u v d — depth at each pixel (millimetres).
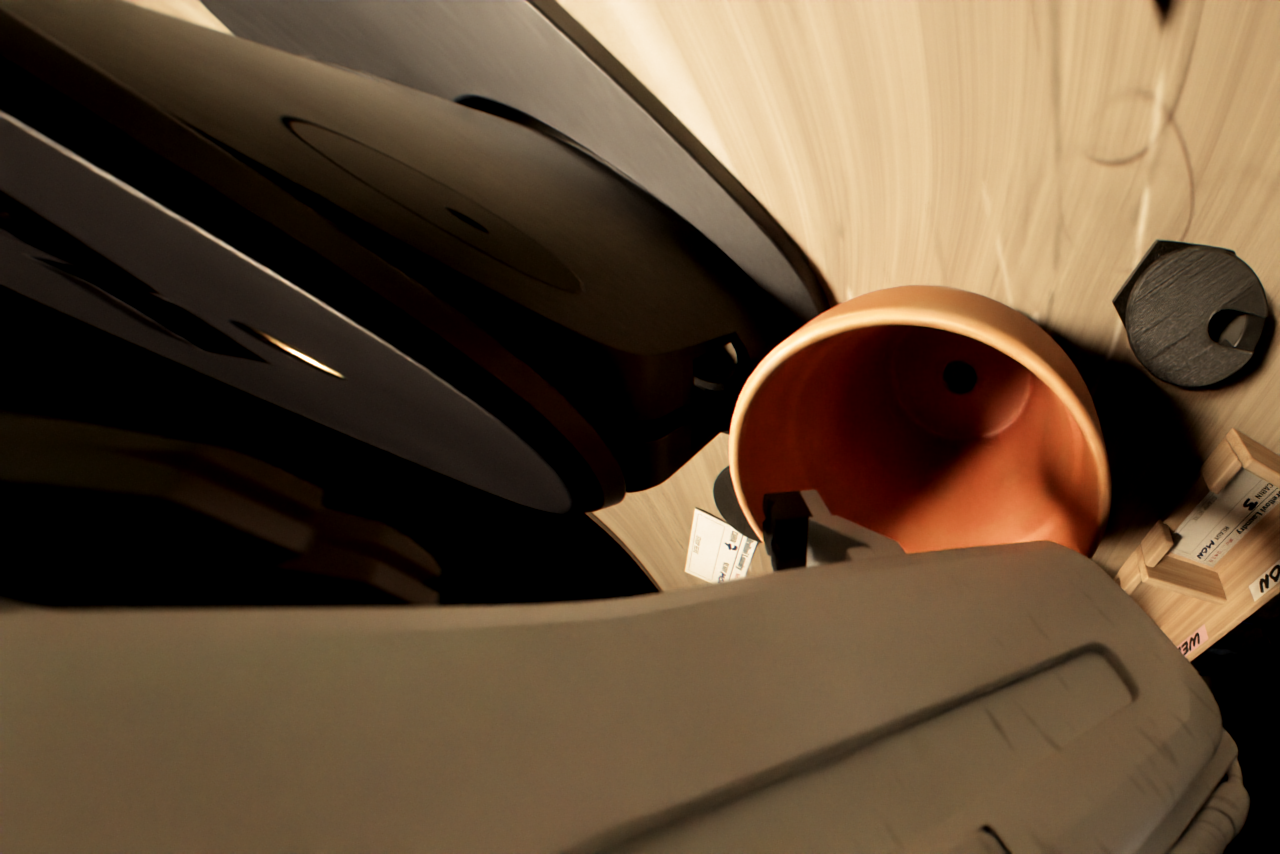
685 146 112
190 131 71
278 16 110
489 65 108
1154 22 106
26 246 81
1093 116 116
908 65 107
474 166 92
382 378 82
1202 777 90
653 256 108
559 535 961
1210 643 373
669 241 114
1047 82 110
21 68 67
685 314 110
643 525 242
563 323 87
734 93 111
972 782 53
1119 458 268
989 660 68
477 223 86
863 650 57
